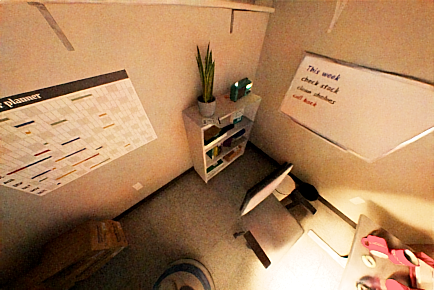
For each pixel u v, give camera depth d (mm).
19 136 498
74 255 819
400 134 773
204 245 1256
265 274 1112
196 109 1072
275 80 1284
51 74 464
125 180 1092
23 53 392
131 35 558
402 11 569
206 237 1305
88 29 460
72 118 592
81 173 784
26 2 302
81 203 915
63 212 853
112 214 1241
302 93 1138
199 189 1663
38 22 377
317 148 1291
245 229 997
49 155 611
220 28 822
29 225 739
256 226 998
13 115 454
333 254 1183
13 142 495
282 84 1250
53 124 555
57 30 410
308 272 1120
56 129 573
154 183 1419
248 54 1156
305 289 1042
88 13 436
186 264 1023
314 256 1203
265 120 1661
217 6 591
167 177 1526
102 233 1028
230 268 1138
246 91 1190
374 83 760
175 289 391
